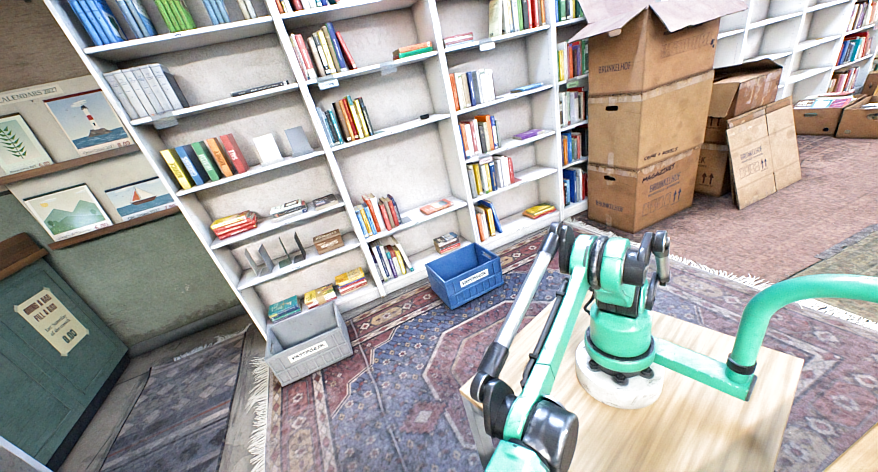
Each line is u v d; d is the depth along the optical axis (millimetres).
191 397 1834
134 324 2279
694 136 2149
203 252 2282
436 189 2439
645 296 487
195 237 2229
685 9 1678
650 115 1935
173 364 2152
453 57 2139
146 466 1496
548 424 250
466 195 2253
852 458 388
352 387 1632
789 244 1830
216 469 1401
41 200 1845
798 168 2393
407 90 2104
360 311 2209
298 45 1610
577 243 362
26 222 1874
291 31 1765
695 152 2226
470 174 2232
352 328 2058
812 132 3072
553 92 2229
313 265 2287
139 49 1447
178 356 2227
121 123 1849
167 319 2350
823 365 1213
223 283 2407
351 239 2164
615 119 2067
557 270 2107
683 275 1803
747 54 3199
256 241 2085
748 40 3134
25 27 1614
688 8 1684
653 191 2191
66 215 1899
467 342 1727
